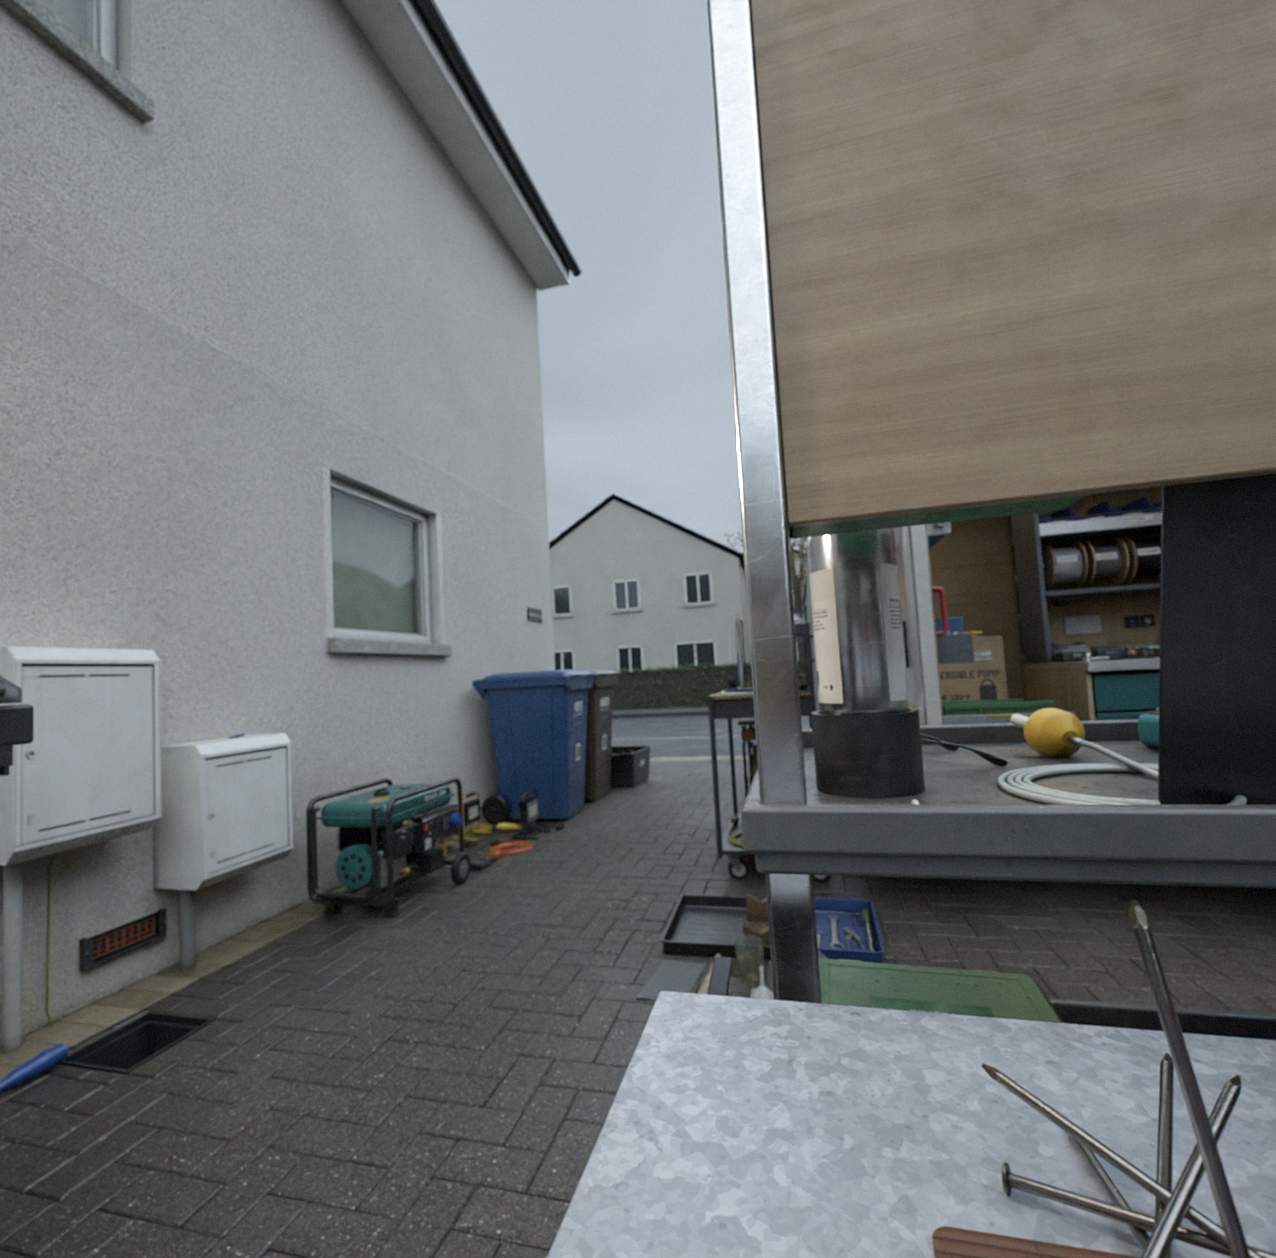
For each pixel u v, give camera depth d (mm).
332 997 1977
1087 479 372
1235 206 358
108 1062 1813
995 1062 265
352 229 3577
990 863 368
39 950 1899
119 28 2402
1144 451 365
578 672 4411
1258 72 358
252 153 2912
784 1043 286
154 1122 1437
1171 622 401
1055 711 671
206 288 2625
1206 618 396
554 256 5880
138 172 2374
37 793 1748
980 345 390
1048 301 382
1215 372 357
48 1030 1870
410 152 4226
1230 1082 196
